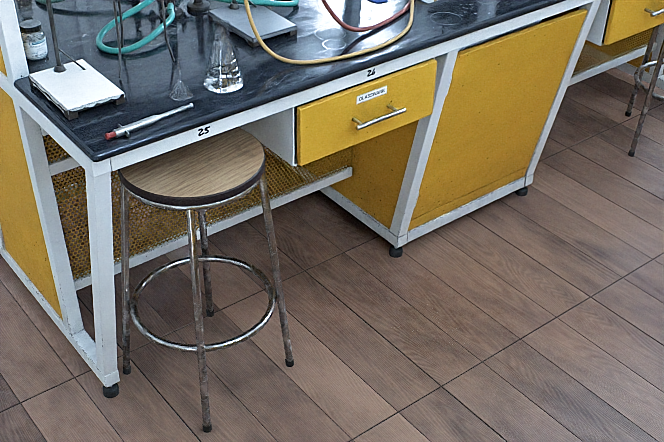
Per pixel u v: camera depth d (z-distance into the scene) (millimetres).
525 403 2417
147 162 2088
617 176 3296
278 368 2503
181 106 1988
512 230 3025
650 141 3494
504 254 2922
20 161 2290
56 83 2011
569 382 2480
